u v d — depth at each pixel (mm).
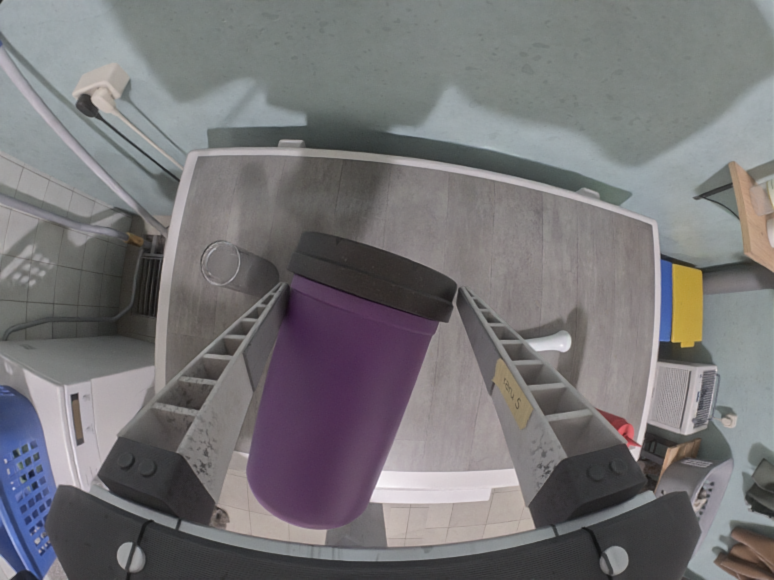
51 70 229
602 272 522
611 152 512
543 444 65
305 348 122
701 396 969
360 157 498
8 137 334
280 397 125
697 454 972
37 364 465
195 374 82
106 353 811
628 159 515
